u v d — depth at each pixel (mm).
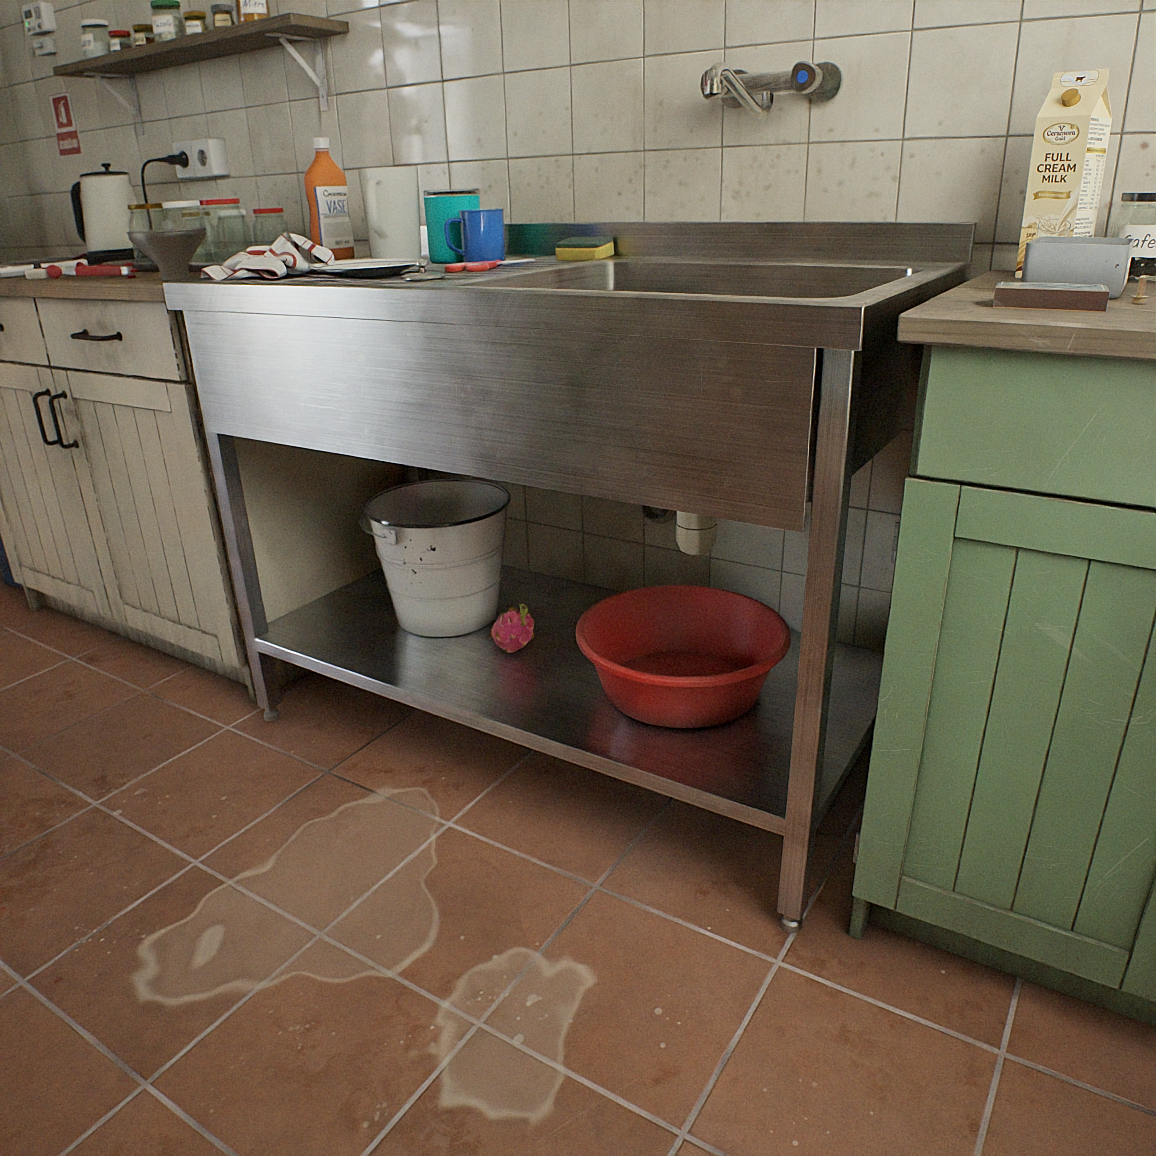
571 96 1642
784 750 1382
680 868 1435
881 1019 1156
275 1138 1028
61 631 2302
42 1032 1167
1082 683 975
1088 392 868
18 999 1217
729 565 1812
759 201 1525
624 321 1073
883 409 1247
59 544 2172
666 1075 1093
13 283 1831
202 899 1396
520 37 1652
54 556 2210
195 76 2136
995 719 1044
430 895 1395
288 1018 1186
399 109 1853
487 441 1261
